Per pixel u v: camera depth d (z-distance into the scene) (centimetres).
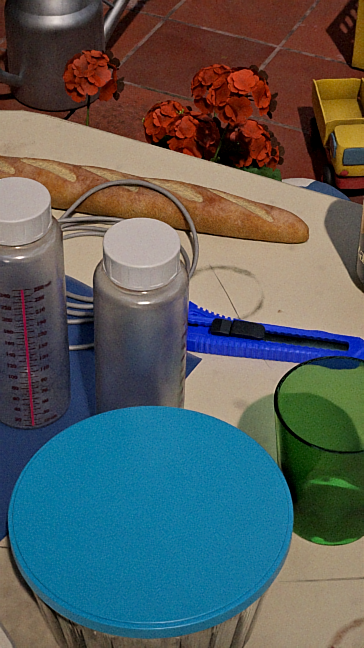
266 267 94.2
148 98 239.0
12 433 81.9
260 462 69.5
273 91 241.0
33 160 99.4
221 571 64.2
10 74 231.1
